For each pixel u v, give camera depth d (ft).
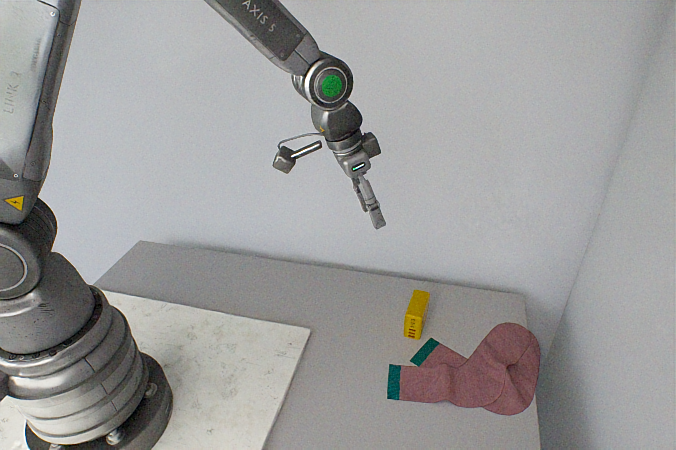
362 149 1.787
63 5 1.161
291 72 1.501
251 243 3.516
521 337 2.567
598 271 2.456
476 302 2.846
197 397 2.264
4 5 1.109
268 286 3.043
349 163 1.760
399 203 2.926
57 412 1.705
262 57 2.617
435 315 2.763
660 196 1.813
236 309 2.864
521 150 2.500
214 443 2.050
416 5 2.230
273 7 1.369
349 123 1.671
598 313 2.364
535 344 2.548
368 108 2.616
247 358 2.470
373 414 2.205
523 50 2.208
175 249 3.439
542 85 2.275
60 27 1.187
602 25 2.046
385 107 2.583
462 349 2.530
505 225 2.798
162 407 2.079
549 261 2.854
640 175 2.045
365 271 3.347
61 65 1.286
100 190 3.665
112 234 3.947
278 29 1.408
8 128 1.258
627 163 2.226
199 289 3.038
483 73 2.325
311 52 1.487
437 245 3.030
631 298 1.970
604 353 2.196
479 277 3.083
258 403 2.227
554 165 2.494
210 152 3.122
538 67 2.232
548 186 2.574
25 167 1.324
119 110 3.136
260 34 1.395
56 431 1.775
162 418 2.080
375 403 2.257
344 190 2.989
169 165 3.296
